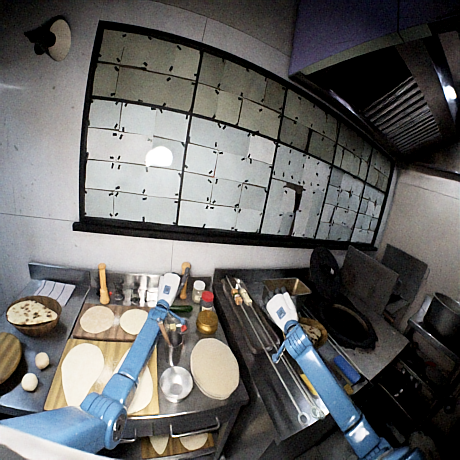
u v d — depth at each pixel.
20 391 0.357
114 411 0.341
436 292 1.191
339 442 1.041
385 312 1.325
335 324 1.408
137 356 0.554
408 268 1.609
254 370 0.722
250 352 0.808
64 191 0.805
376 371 0.738
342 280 1.660
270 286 1.162
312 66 0.845
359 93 1.265
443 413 0.927
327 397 0.441
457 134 1.067
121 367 0.498
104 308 0.838
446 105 0.856
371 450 0.304
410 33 0.367
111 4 0.608
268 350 0.813
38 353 0.505
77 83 0.681
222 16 0.811
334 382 0.450
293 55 0.976
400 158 1.587
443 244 1.282
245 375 0.759
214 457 0.826
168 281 0.882
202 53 0.864
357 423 0.366
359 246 1.817
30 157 0.681
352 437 0.348
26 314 0.565
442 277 1.261
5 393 0.320
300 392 0.643
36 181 0.726
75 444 0.197
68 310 0.758
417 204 1.575
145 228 1.024
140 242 1.039
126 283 1.045
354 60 1.158
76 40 0.607
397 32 0.398
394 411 1.215
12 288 0.786
